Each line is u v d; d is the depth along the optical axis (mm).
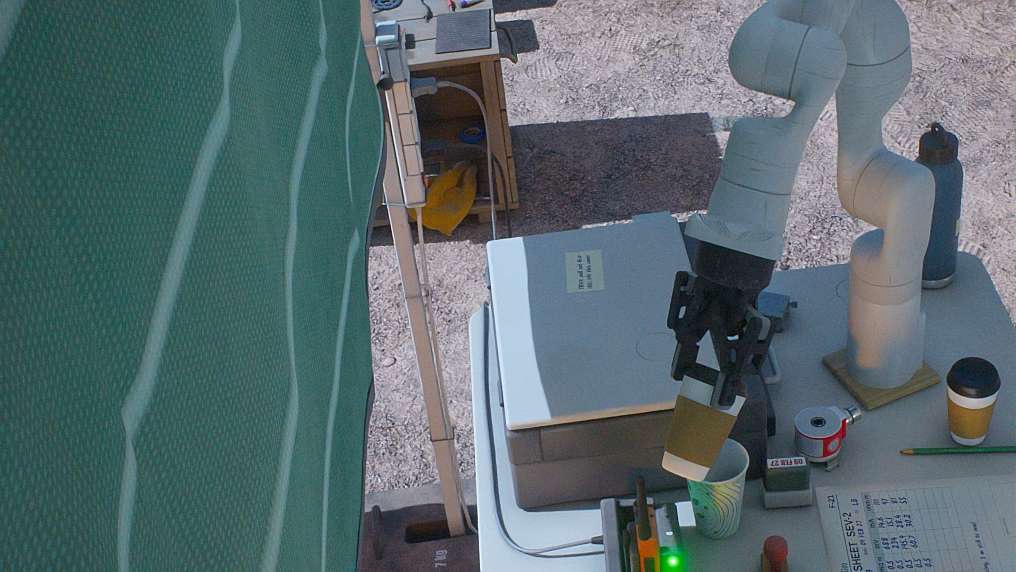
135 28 819
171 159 844
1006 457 1926
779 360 2119
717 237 1393
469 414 3206
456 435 3160
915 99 3981
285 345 1028
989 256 3434
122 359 725
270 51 1227
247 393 924
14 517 524
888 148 3815
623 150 3934
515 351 1960
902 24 1713
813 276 2256
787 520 1884
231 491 868
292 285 1155
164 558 742
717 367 1895
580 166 3897
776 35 1385
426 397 2653
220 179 934
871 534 1850
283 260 1139
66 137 692
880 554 1823
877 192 1857
